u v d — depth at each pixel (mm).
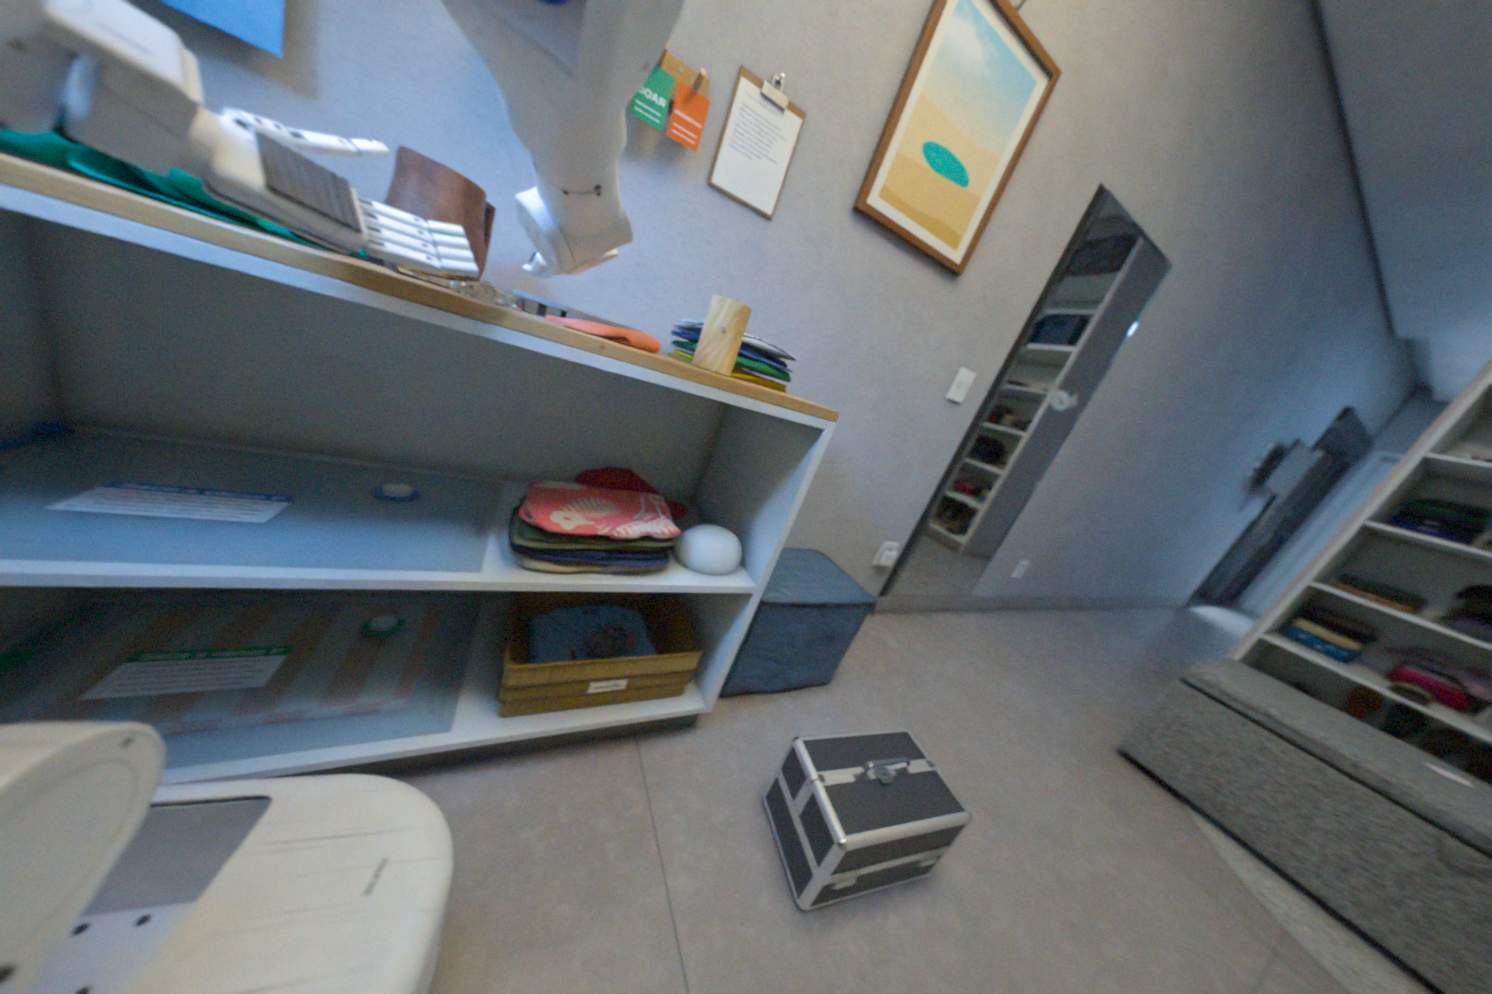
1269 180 1699
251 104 618
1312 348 2611
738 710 1088
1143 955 811
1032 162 1207
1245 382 2426
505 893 619
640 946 609
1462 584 1782
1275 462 3110
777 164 932
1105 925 844
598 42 253
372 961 302
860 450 1417
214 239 369
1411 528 1818
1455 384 3515
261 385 738
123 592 779
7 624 641
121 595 772
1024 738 1337
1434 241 2152
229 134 316
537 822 716
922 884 812
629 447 1061
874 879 747
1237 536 3731
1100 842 1037
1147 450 2288
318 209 344
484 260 683
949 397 1470
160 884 379
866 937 702
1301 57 1471
